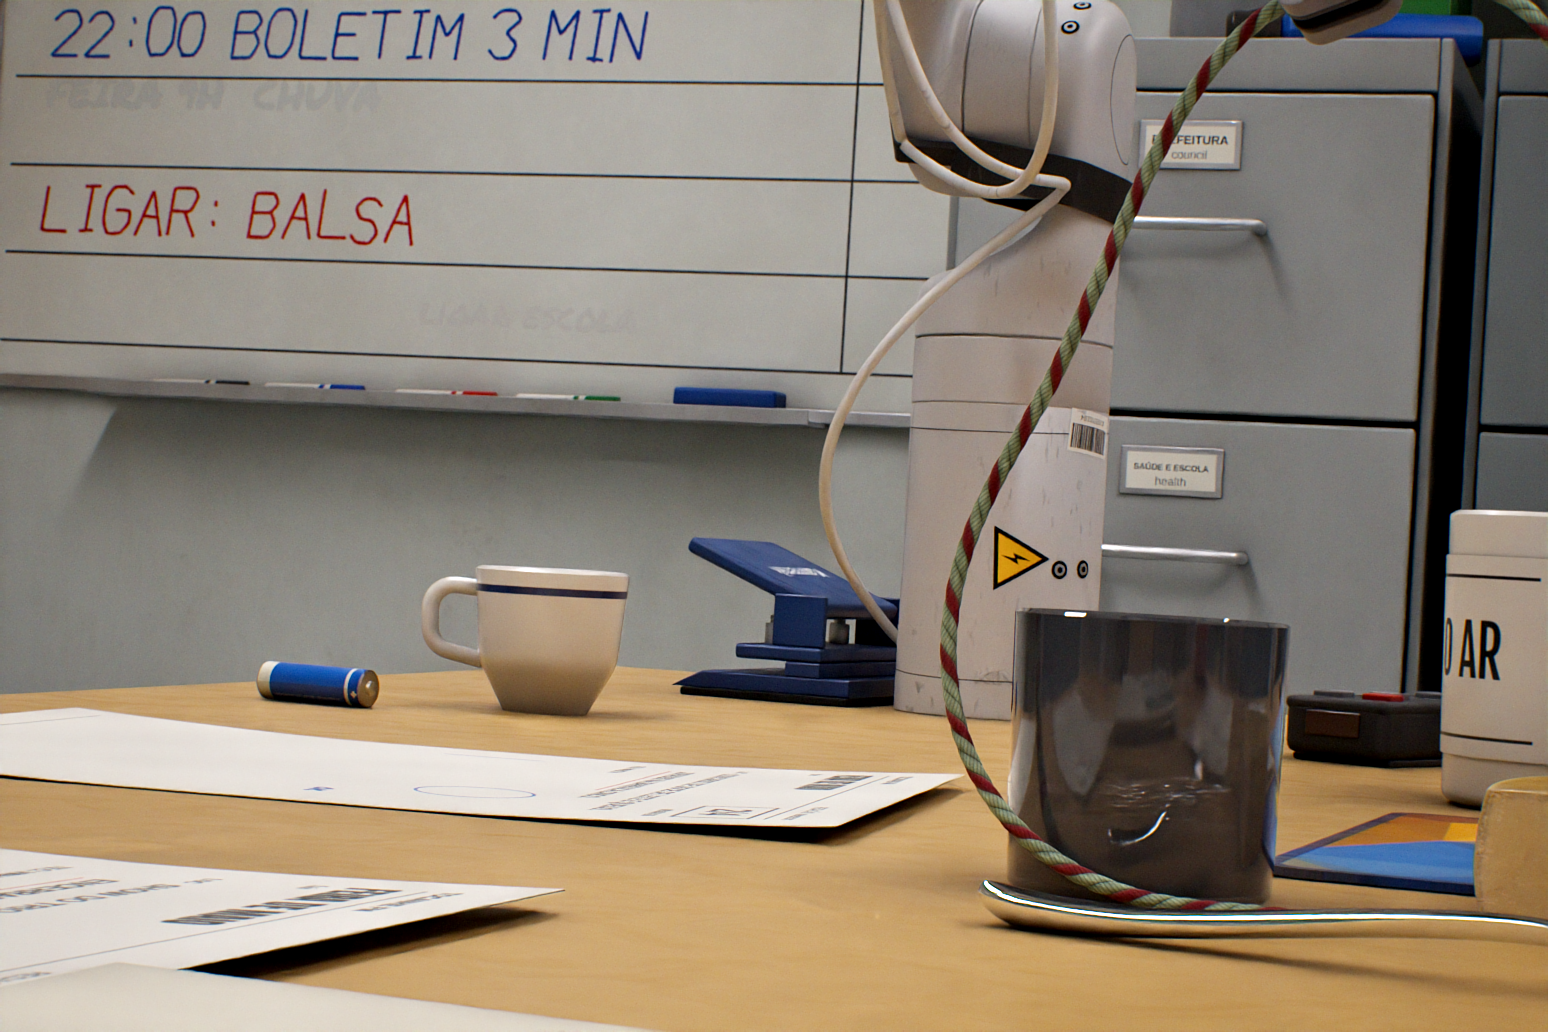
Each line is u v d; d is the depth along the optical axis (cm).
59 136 396.7
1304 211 281.0
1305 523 280.3
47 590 397.4
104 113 394.7
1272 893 68.2
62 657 396.5
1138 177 64.6
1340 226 279.9
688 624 370.2
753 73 367.7
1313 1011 49.8
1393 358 278.2
